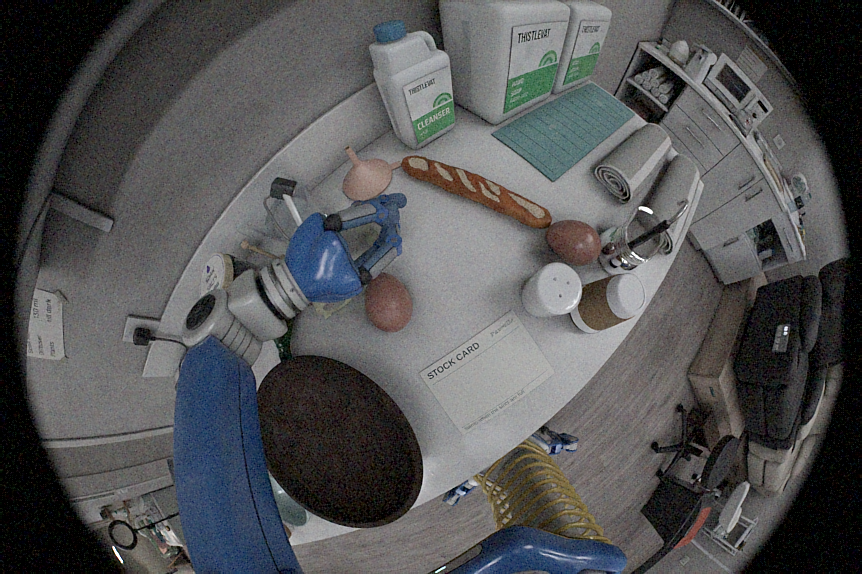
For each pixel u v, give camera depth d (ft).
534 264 0.994
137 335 0.676
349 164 1.239
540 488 1.671
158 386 1.099
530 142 1.101
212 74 0.364
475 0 0.456
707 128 1.445
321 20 0.462
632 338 3.382
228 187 0.833
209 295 0.538
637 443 2.920
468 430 0.898
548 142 1.088
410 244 1.087
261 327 0.614
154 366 0.949
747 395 1.265
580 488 2.949
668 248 0.826
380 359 1.008
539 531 0.775
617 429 3.092
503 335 0.955
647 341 3.308
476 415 0.907
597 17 0.512
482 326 0.978
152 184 0.461
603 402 3.264
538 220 0.944
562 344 0.915
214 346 0.438
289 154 0.940
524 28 0.542
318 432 0.938
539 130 1.109
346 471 0.874
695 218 2.860
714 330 2.768
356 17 0.528
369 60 0.783
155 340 0.879
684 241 3.456
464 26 0.615
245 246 0.822
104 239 0.327
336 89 0.833
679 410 2.731
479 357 0.952
